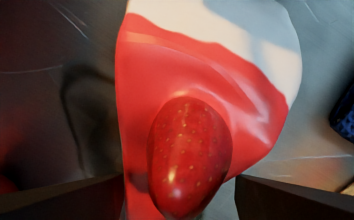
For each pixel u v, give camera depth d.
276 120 0.089
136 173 0.096
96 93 0.157
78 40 0.147
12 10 0.145
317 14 0.134
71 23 0.145
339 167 0.160
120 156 0.169
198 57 0.083
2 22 0.147
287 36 0.107
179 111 0.072
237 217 0.178
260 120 0.087
